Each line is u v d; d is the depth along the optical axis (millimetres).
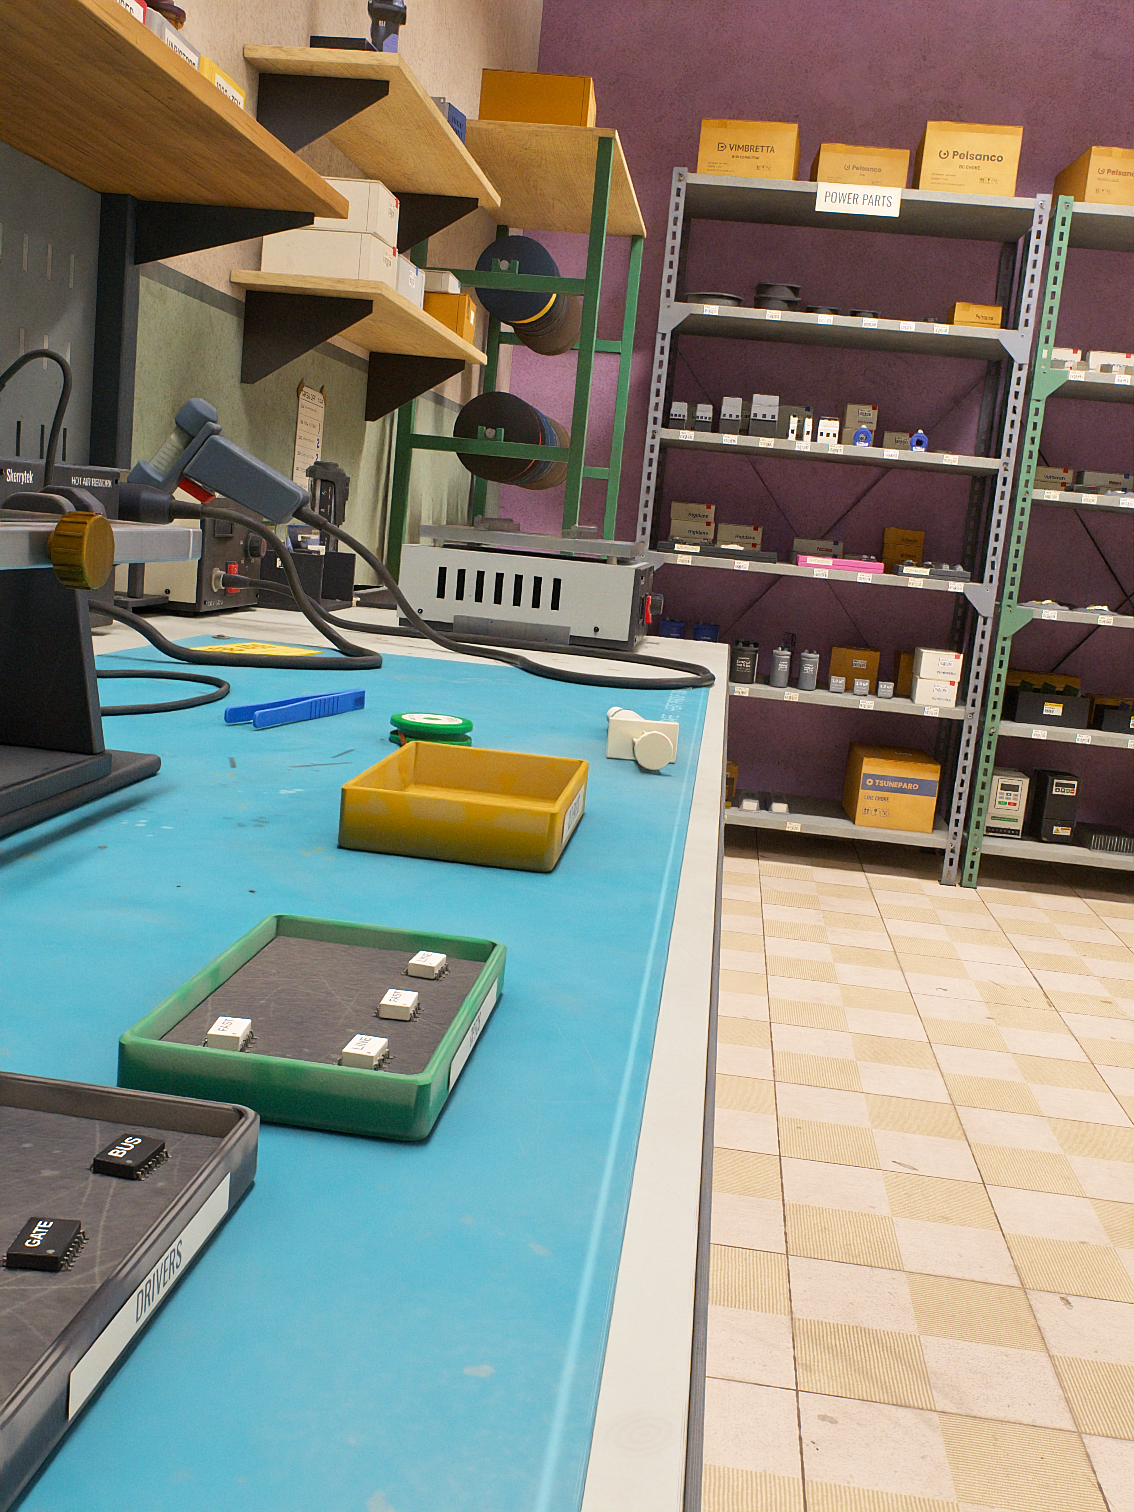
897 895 3895
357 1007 316
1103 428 4277
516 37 3927
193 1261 221
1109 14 4108
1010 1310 1791
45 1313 190
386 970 343
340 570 1589
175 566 1286
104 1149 233
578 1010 352
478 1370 201
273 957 345
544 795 588
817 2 4194
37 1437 168
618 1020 348
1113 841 4093
